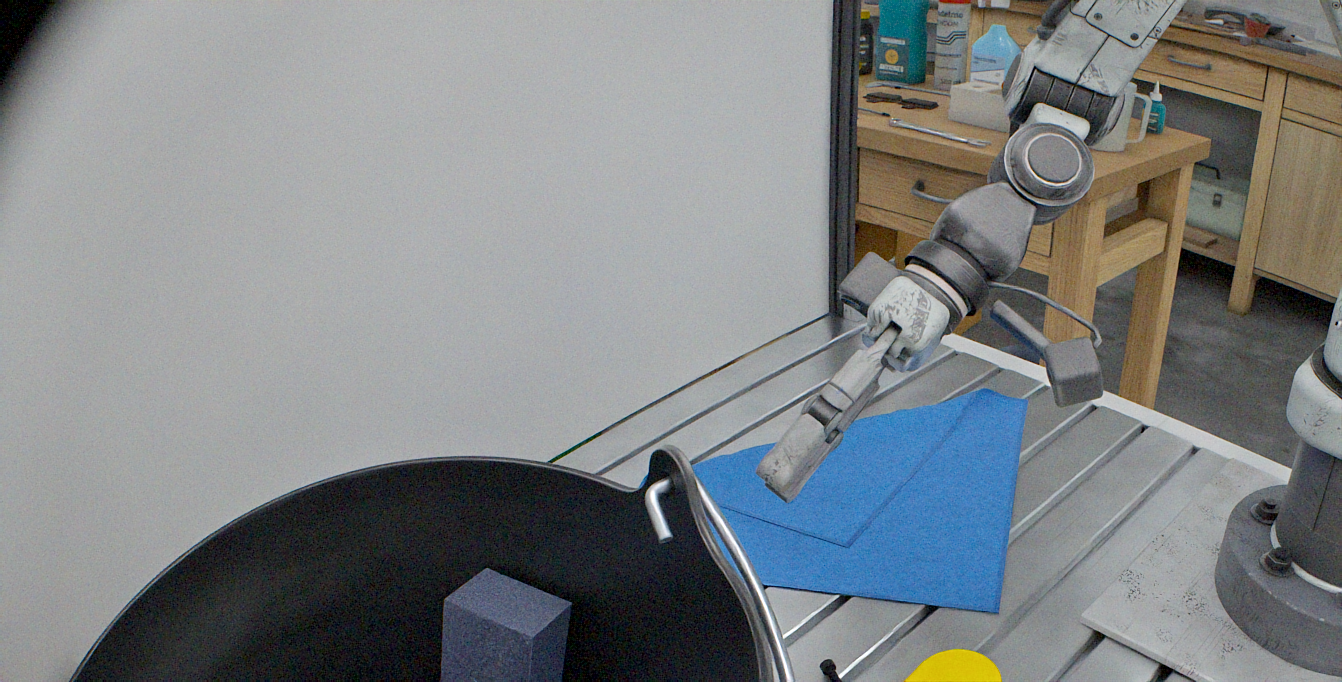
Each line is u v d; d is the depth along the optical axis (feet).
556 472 1.394
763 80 2.660
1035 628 2.294
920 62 6.031
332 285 1.860
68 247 1.211
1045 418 2.985
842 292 1.583
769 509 2.560
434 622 1.529
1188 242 10.068
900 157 5.316
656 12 2.215
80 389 1.378
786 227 3.074
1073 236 4.981
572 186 2.315
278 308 1.760
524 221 2.246
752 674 1.194
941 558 2.454
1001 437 2.880
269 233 1.649
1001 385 3.121
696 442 2.797
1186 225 10.506
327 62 1.547
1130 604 2.327
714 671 1.341
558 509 1.433
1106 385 8.653
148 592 1.132
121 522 1.593
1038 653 2.235
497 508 1.448
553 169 2.236
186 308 1.546
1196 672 2.175
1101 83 1.531
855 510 2.574
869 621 2.281
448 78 1.835
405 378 2.163
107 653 1.061
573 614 1.521
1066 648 2.251
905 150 5.078
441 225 2.041
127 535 1.619
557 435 2.690
